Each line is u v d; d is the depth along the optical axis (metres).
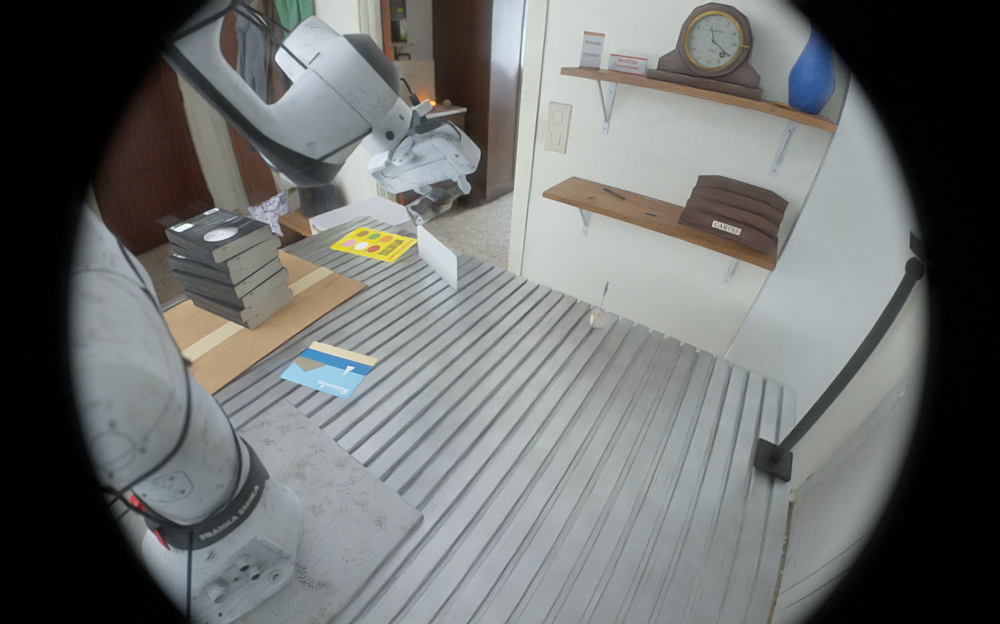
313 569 0.414
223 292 0.701
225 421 0.338
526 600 0.426
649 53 0.935
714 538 0.477
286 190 2.220
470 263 1.015
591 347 0.773
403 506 0.486
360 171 1.883
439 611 0.409
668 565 0.450
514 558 0.465
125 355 0.179
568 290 1.495
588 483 0.552
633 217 0.993
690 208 0.973
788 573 1.028
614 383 0.698
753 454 0.597
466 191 0.611
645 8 0.881
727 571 0.451
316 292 0.867
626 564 0.451
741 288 1.104
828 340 0.962
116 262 0.238
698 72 0.799
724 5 0.702
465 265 1.005
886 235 0.759
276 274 0.775
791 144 0.849
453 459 0.560
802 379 1.057
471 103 2.960
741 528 0.491
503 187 3.529
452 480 0.534
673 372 0.728
